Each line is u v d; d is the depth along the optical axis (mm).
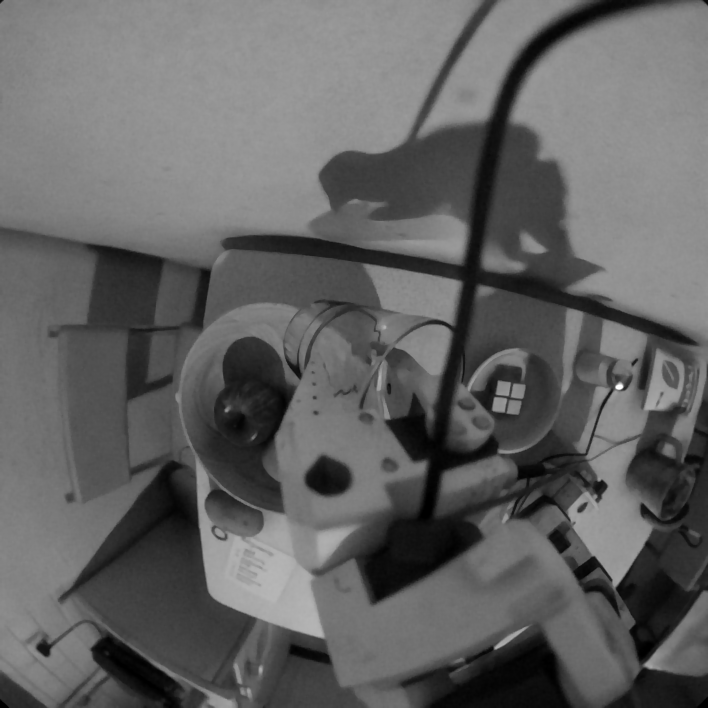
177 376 691
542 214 147
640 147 56
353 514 63
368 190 180
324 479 84
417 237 266
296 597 398
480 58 54
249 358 350
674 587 860
